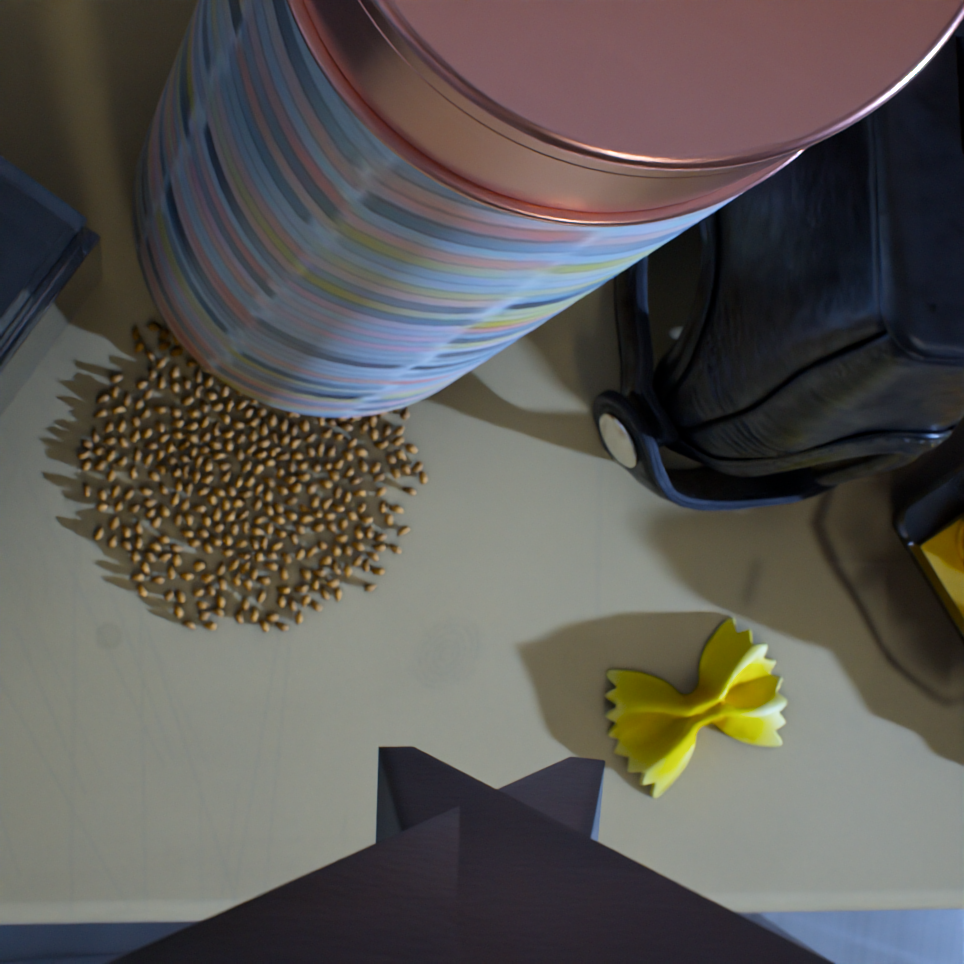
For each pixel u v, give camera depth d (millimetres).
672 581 472
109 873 452
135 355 454
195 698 455
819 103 176
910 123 358
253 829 457
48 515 451
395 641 462
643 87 174
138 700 453
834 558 477
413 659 463
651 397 446
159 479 454
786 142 176
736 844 474
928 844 481
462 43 171
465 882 72
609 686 470
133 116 454
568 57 173
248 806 457
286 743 458
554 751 468
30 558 450
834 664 478
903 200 355
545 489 468
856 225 361
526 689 467
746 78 175
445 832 79
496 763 466
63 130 451
